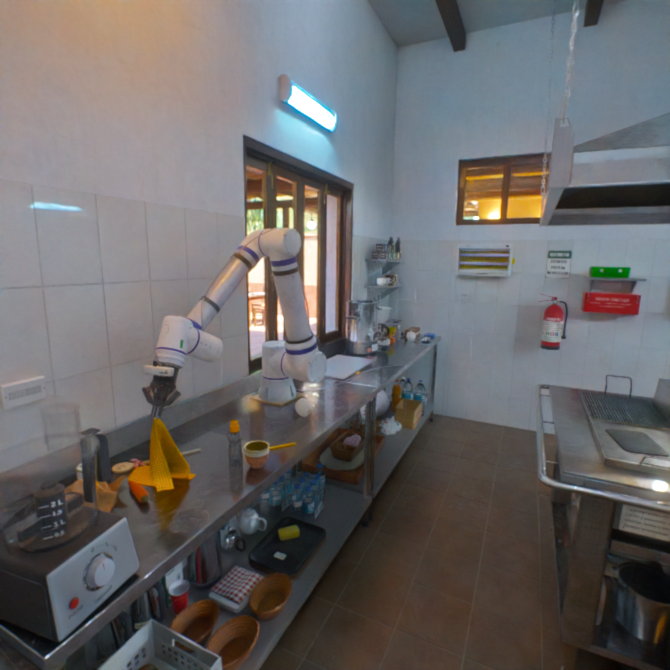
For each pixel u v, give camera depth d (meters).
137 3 1.441
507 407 4.012
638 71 3.171
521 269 3.763
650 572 1.631
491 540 2.376
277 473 1.410
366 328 3.096
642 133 1.154
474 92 3.700
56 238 1.269
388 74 3.776
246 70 2.000
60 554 0.784
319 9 2.565
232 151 1.965
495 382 4.024
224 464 1.436
